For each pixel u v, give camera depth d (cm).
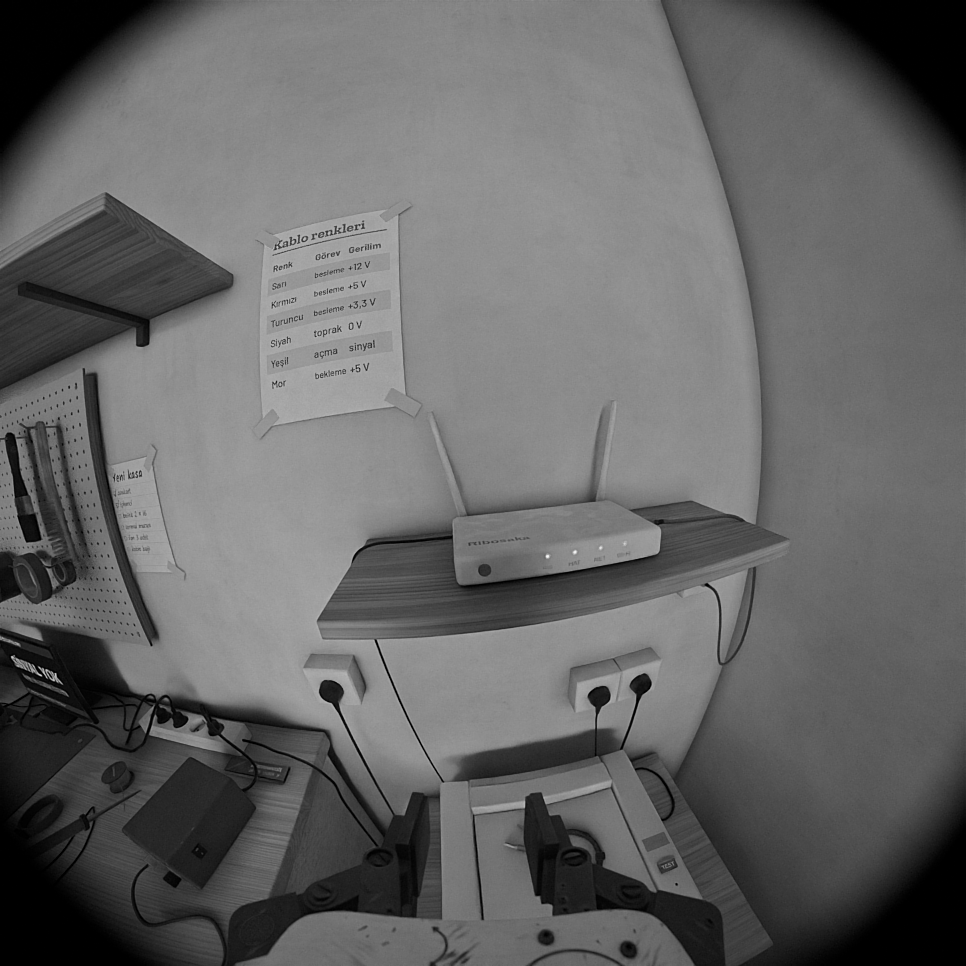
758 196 32.7
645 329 43.1
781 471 44.5
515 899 24.5
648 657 51.1
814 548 37.3
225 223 32.9
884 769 18.7
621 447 46.1
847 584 30.4
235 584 44.1
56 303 18.6
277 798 33.1
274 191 32.9
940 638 16.5
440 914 30.0
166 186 28.9
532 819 8.9
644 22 28.8
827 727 28.9
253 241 34.5
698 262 41.6
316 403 40.6
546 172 36.8
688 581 27.0
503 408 43.5
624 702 56.5
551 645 51.2
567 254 40.1
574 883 5.5
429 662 49.6
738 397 46.7
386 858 6.5
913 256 15.7
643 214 39.3
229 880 19.2
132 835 16.4
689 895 20.3
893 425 22.9
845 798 22.3
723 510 50.2
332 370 40.0
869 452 26.8
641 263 41.1
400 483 44.0
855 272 22.9
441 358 41.5
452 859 30.8
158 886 15.7
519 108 33.5
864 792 20.1
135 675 45.3
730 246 41.3
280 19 23.2
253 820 28.3
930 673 16.8
